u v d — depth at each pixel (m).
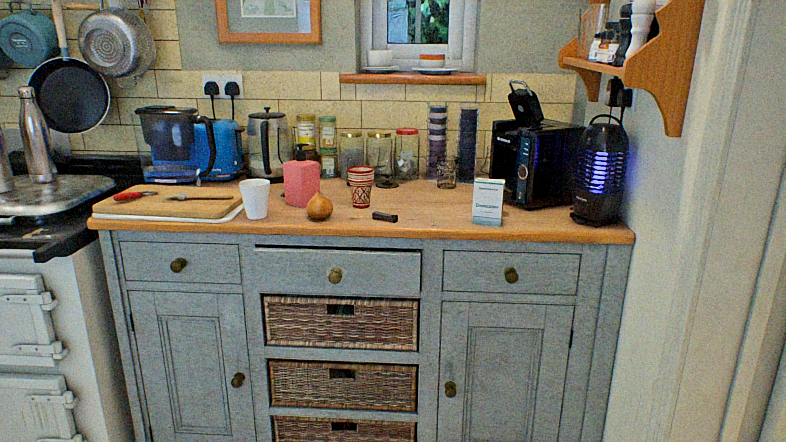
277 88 1.961
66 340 1.582
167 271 1.573
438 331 1.579
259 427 1.732
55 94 1.920
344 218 1.533
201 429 1.758
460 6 1.991
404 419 1.688
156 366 1.683
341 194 1.756
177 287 1.588
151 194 1.628
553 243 1.471
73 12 1.920
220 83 1.958
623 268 1.472
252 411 1.715
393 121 1.973
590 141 1.424
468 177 1.890
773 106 0.976
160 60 1.955
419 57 1.942
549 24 1.841
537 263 1.493
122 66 1.815
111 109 2.024
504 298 1.533
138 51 1.802
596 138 1.413
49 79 1.911
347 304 1.692
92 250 1.586
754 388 1.163
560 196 1.631
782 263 1.057
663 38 1.131
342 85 1.943
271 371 1.670
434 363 1.616
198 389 1.713
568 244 1.469
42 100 1.914
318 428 1.735
